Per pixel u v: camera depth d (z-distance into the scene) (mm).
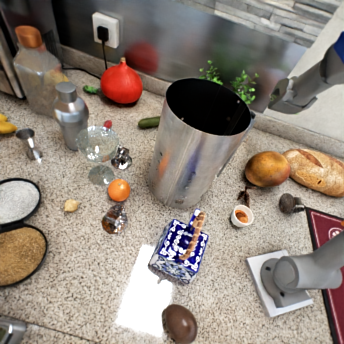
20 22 628
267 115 897
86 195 593
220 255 575
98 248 520
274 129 923
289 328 508
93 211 571
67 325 426
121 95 770
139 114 834
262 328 495
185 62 809
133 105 858
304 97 536
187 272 457
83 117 574
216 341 462
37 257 473
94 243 525
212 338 464
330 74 425
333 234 691
